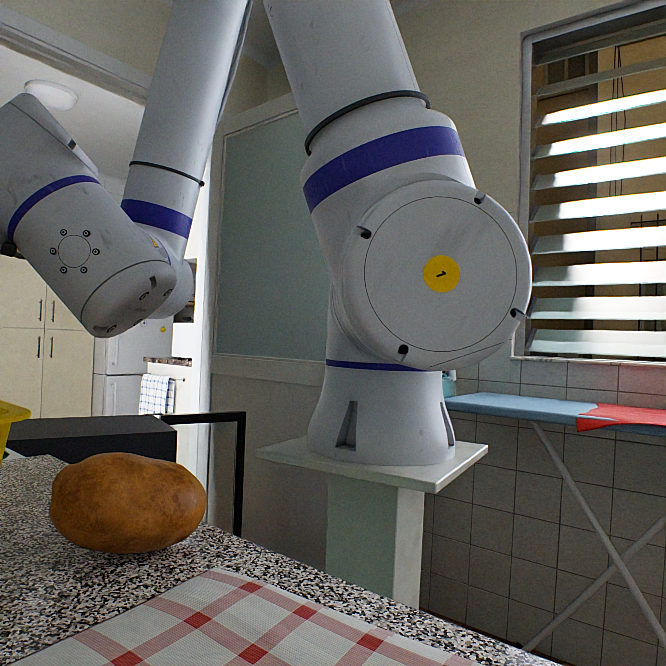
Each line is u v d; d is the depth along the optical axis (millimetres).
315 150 428
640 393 1464
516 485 1679
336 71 416
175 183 563
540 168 5737
